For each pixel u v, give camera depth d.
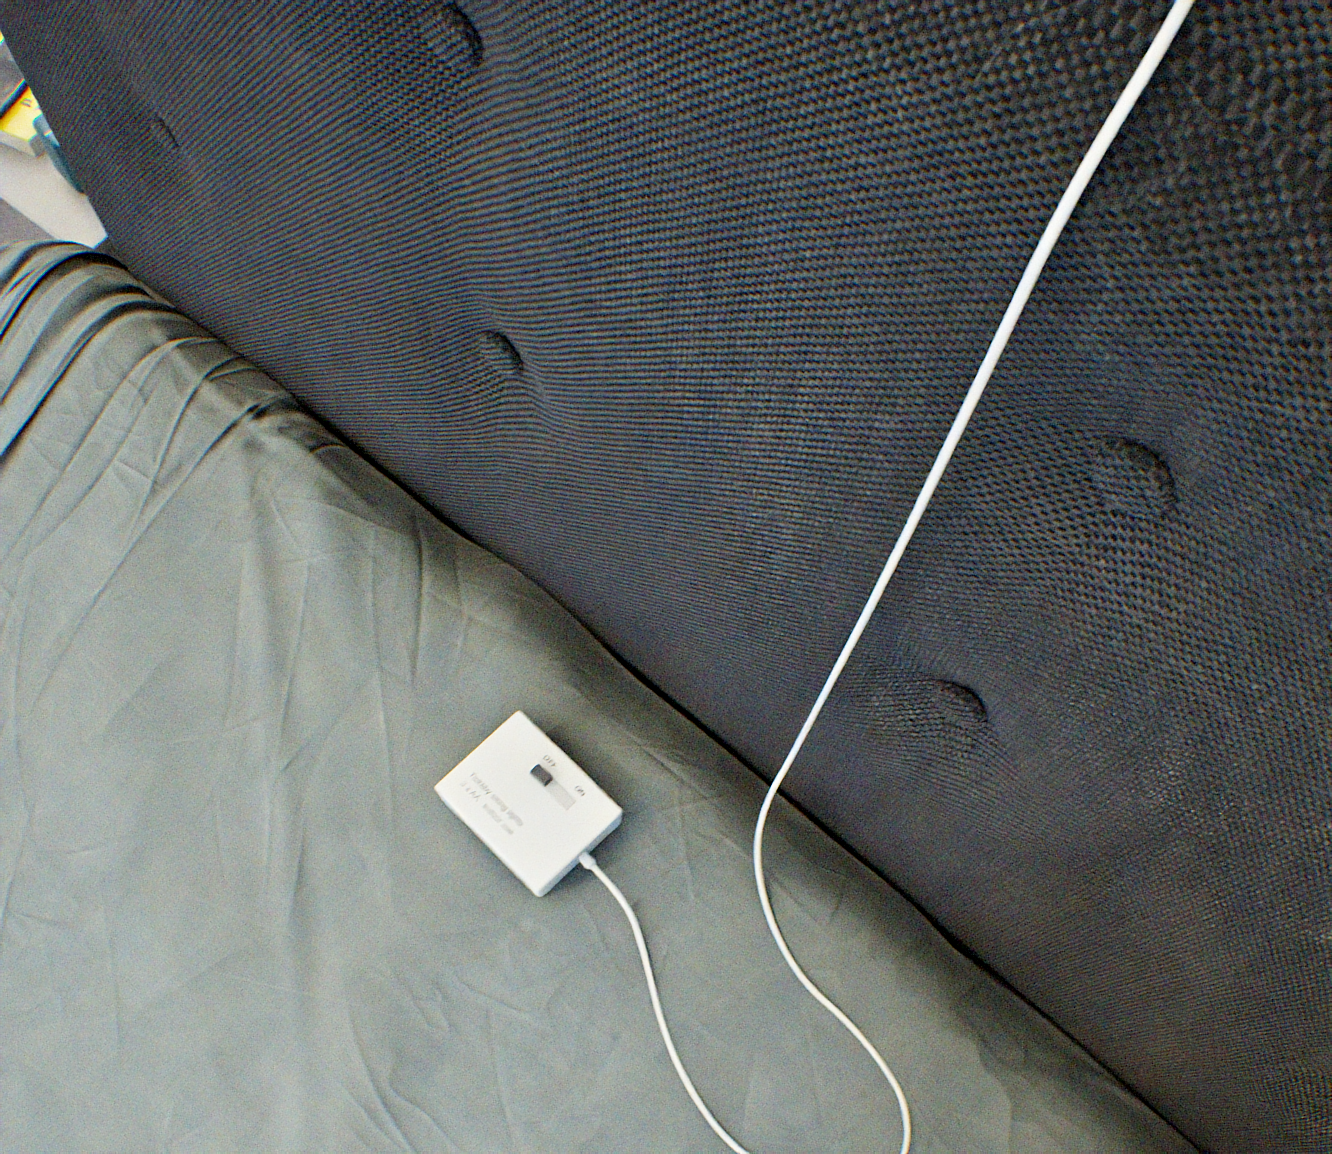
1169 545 0.293
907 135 0.226
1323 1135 0.479
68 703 0.618
